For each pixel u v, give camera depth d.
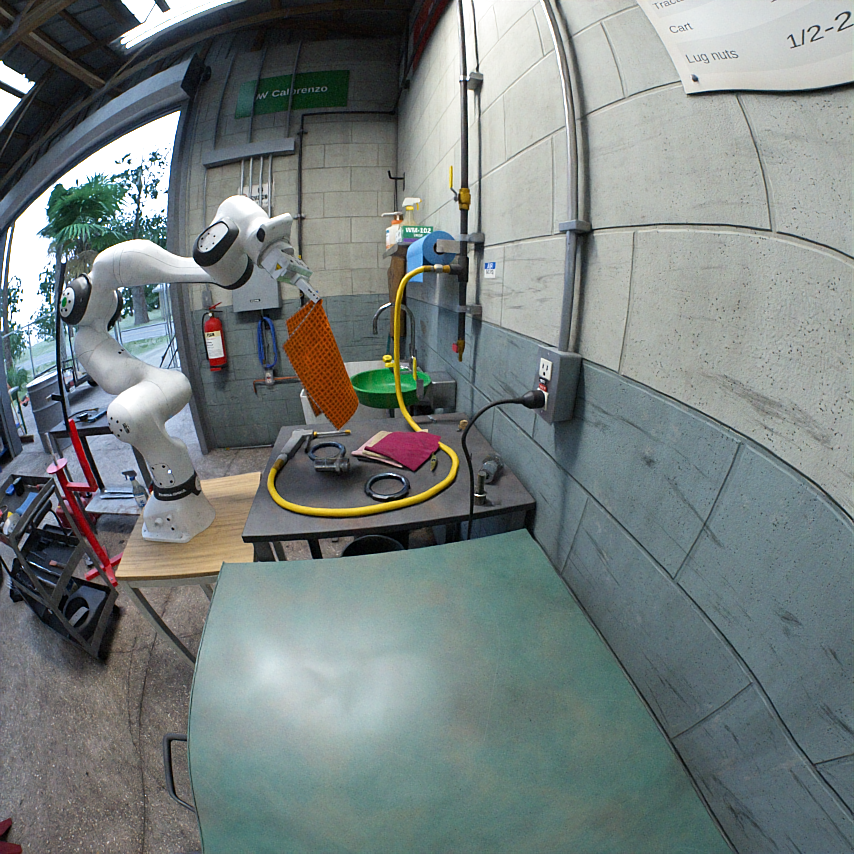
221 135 1.659
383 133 1.963
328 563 0.494
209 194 1.844
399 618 0.404
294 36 1.445
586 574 0.491
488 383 0.886
